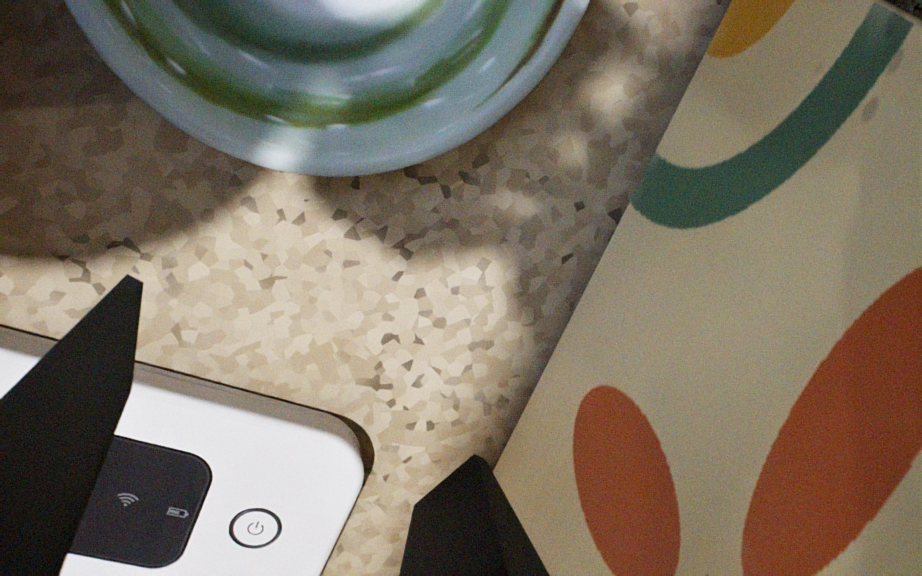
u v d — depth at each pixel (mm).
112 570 265
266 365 255
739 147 209
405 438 274
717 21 230
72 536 67
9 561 62
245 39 204
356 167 208
